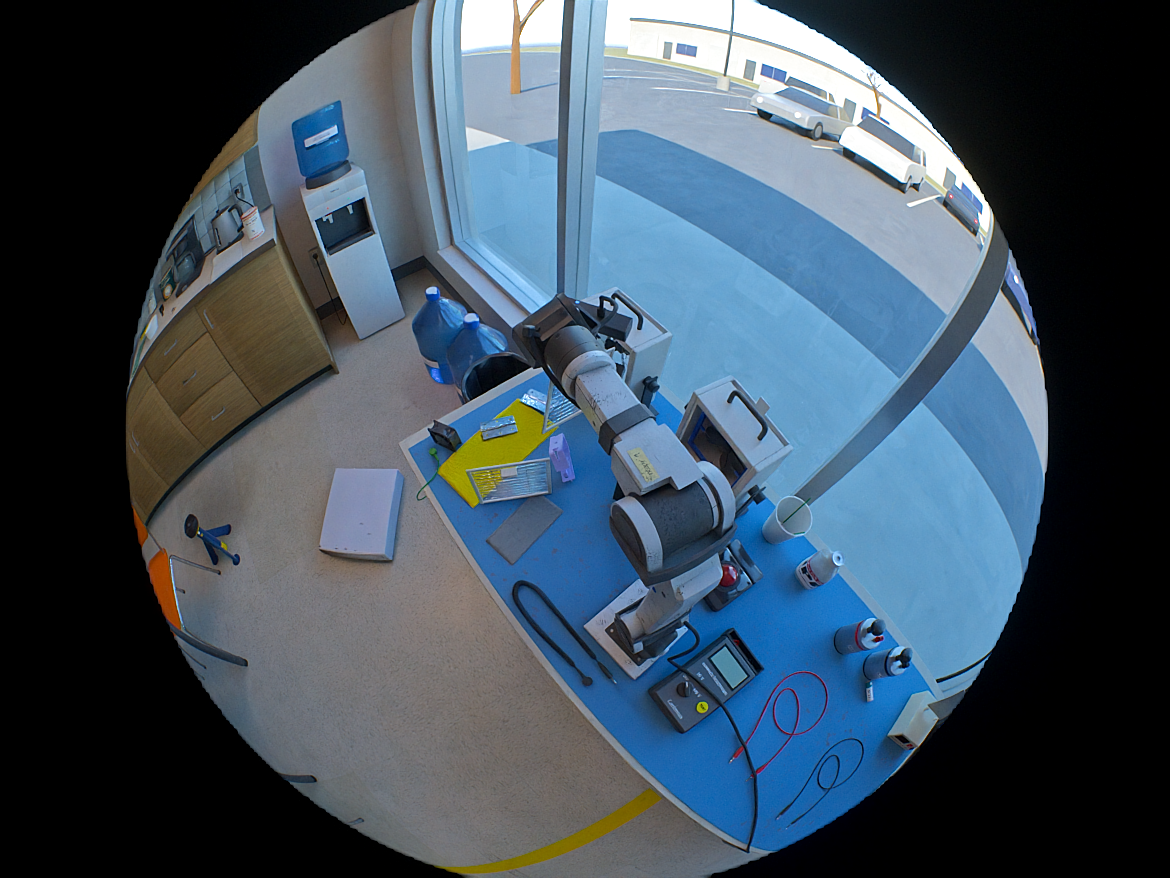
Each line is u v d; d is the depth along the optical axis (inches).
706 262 103.47
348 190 54.12
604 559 28.30
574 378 15.18
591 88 31.23
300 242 66.77
